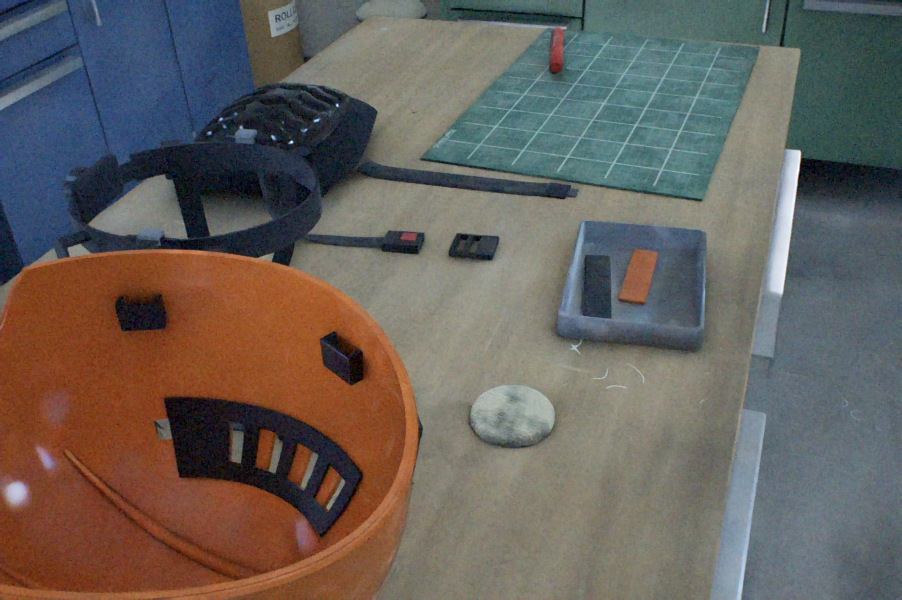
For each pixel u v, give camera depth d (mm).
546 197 887
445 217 864
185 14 2621
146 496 518
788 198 1073
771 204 856
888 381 1957
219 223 875
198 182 895
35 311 482
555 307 734
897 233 2457
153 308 488
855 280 2280
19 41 2070
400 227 852
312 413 495
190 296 494
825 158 2519
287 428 504
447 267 791
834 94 2413
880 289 2243
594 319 682
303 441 500
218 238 618
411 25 1347
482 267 788
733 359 669
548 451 599
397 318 731
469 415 632
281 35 3164
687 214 848
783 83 1100
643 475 577
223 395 517
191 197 770
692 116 1024
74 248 848
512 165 941
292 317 478
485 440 610
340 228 856
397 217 868
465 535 544
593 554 528
